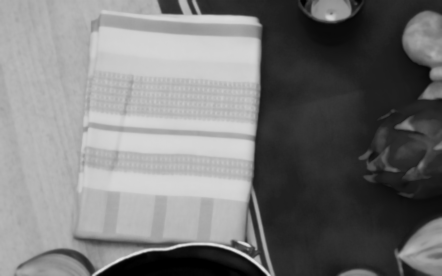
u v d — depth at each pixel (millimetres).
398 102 1058
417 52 1017
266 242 1031
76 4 1117
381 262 1017
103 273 803
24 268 999
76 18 1113
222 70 1068
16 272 1000
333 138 1054
